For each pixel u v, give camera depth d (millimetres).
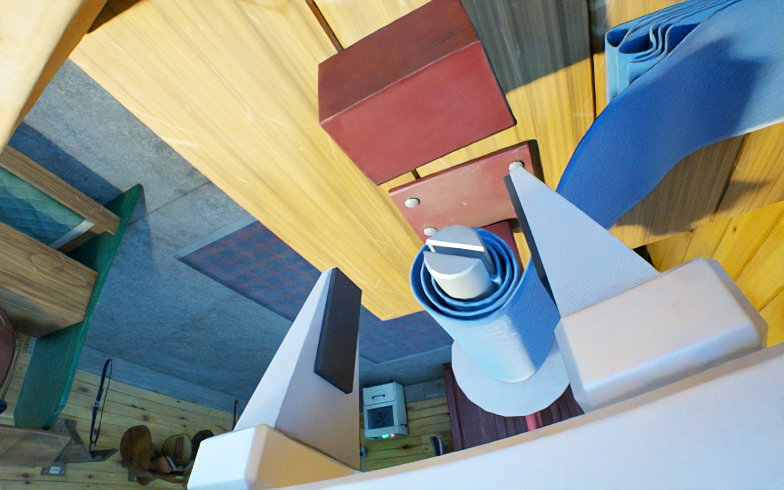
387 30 177
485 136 182
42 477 2124
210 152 238
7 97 97
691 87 194
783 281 596
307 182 269
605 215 231
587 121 242
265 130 229
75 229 1261
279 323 2580
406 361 3450
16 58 89
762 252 636
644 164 216
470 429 3185
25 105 105
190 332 2604
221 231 1729
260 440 63
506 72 210
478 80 156
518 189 79
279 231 311
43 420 996
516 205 78
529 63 205
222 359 3078
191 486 64
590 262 53
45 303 1040
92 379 2656
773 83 201
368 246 339
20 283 986
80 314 1137
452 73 153
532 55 201
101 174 1366
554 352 236
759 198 328
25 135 1167
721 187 310
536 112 234
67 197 1161
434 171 271
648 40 184
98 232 1371
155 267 1918
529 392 231
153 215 1594
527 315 163
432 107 166
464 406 3300
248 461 60
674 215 340
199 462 68
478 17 182
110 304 2199
